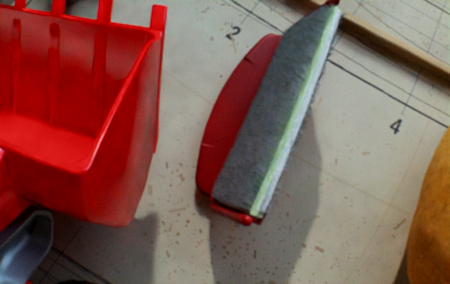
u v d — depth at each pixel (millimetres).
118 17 215
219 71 203
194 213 156
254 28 221
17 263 78
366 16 235
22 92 148
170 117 184
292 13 230
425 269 111
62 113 149
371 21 233
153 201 156
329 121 193
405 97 205
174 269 137
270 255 148
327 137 187
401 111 200
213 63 205
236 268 142
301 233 156
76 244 133
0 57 148
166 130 180
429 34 232
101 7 152
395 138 190
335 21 169
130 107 115
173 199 159
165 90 192
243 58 199
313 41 164
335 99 201
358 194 170
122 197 105
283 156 132
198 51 208
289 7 233
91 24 151
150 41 138
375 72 213
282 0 235
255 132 151
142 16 217
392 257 150
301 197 167
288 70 165
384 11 239
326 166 178
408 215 164
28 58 149
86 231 139
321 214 163
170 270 136
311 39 165
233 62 207
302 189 170
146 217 151
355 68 213
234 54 210
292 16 229
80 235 137
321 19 171
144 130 133
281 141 137
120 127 106
